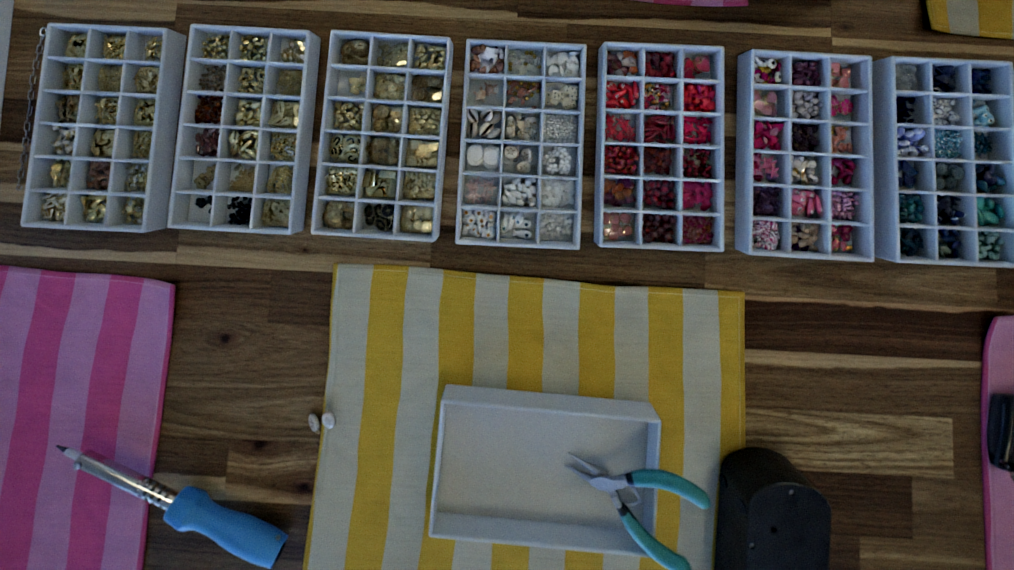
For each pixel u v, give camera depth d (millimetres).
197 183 357
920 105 359
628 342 353
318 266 360
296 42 370
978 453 349
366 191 351
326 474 343
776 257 361
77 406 350
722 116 347
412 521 343
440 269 358
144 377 351
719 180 345
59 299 356
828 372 354
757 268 360
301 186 353
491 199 357
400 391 351
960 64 357
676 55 364
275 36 361
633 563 341
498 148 364
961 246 352
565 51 368
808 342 356
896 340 356
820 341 356
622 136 361
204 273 360
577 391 351
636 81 362
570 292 356
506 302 356
